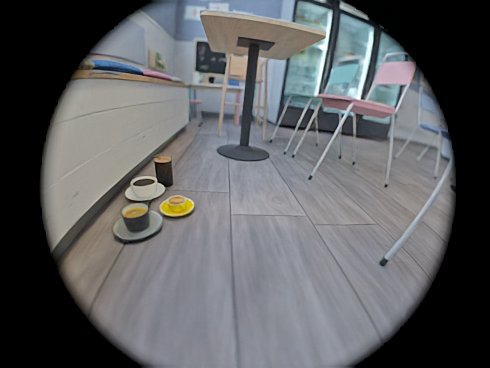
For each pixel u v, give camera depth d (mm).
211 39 1040
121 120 630
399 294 409
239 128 2354
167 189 769
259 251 516
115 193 689
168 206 616
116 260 424
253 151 1342
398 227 692
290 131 2614
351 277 459
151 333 294
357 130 2904
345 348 298
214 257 480
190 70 2834
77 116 401
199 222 601
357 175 1214
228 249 510
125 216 507
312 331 331
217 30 867
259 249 523
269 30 799
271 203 760
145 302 346
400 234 649
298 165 1253
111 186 597
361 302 393
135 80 684
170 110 1243
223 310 357
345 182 1069
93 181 497
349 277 459
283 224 641
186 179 873
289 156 1430
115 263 415
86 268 383
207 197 747
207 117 3018
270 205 745
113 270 397
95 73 403
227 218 637
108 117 546
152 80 849
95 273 378
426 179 1381
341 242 585
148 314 325
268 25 737
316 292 414
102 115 512
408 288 424
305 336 322
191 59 2758
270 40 953
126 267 412
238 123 2754
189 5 2370
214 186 840
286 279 442
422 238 633
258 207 722
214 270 443
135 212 530
